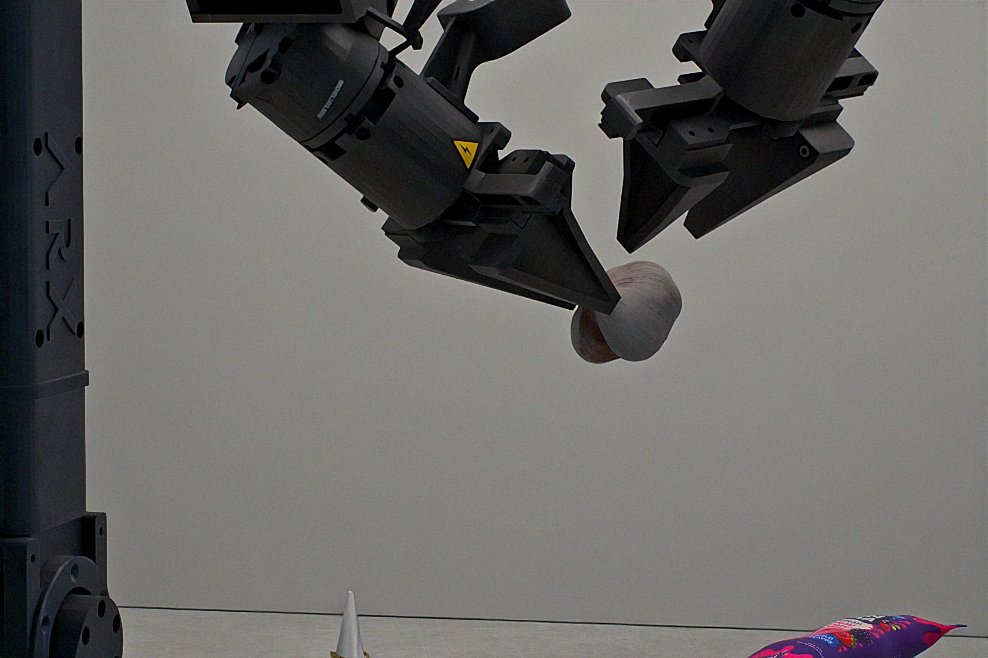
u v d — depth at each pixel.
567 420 1.529
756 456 1.518
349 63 1.047
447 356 1.534
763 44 1.023
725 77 1.039
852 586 1.517
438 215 1.080
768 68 1.028
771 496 1.519
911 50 1.497
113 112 1.547
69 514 0.792
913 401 1.507
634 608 1.531
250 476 1.550
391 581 1.545
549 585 1.535
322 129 1.056
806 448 1.515
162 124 1.544
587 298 1.111
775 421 1.516
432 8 1.064
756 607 1.523
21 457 0.764
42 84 0.763
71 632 0.773
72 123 0.785
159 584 1.559
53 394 0.775
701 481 1.523
